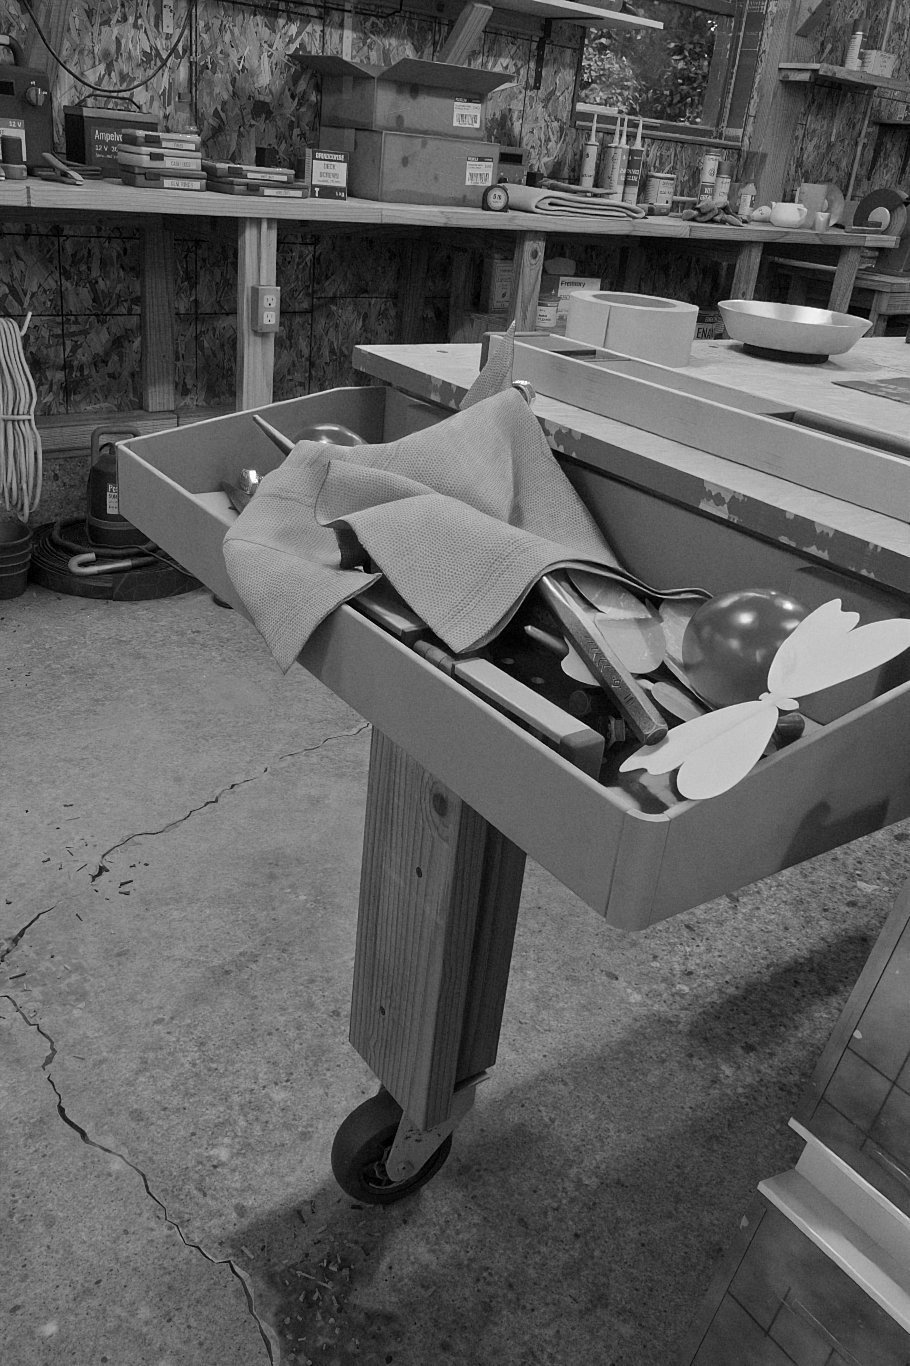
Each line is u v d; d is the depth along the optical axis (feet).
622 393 2.467
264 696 7.942
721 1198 4.451
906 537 1.895
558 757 1.534
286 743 7.372
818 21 14.340
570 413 2.531
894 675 1.943
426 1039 3.664
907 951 1.429
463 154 10.410
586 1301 3.995
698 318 13.987
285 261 11.262
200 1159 4.376
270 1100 4.674
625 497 2.439
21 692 7.645
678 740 1.633
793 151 15.558
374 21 10.870
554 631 2.180
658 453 2.267
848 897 6.414
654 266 14.685
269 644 2.062
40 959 5.301
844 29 15.250
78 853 6.075
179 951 5.447
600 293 3.376
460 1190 4.365
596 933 5.891
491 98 12.068
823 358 3.583
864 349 4.009
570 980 5.536
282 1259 4.026
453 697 1.708
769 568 2.154
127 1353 3.668
